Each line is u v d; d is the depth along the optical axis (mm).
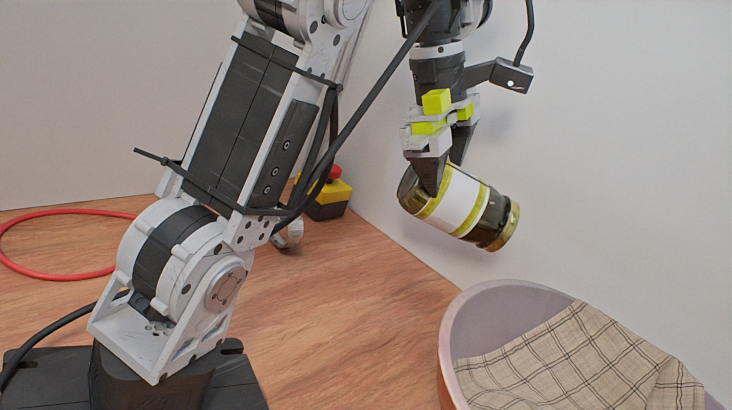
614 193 698
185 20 685
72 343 509
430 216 654
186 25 690
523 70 578
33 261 586
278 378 561
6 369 438
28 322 513
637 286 694
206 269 400
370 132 924
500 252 805
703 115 627
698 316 655
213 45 734
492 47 774
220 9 713
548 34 724
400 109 882
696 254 648
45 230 637
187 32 696
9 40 553
